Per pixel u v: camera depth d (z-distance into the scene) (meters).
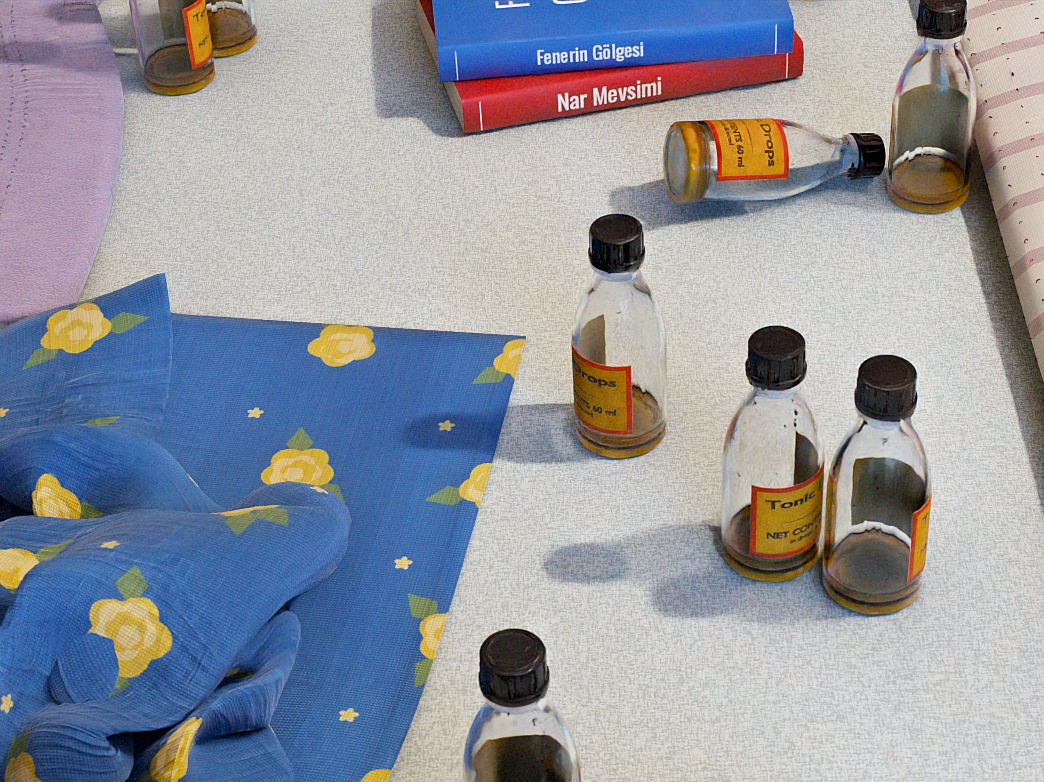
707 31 1.157
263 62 1.236
